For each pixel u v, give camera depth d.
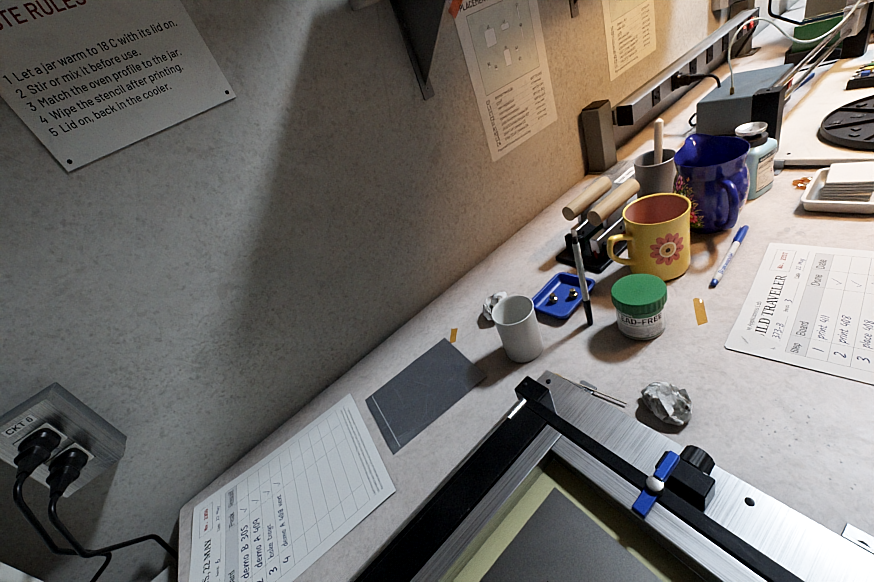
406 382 0.599
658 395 0.406
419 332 0.692
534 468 0.328
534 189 0.860
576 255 0.481
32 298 0.430
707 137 0.590
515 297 0.541
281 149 0.540
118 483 0.526
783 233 0.537
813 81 0.865
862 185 0.508
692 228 0.602
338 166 0.593
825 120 0.670
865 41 0.815
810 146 0.644
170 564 0.595
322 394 0.659
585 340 0.524
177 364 0.531
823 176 0.585
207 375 0.558
